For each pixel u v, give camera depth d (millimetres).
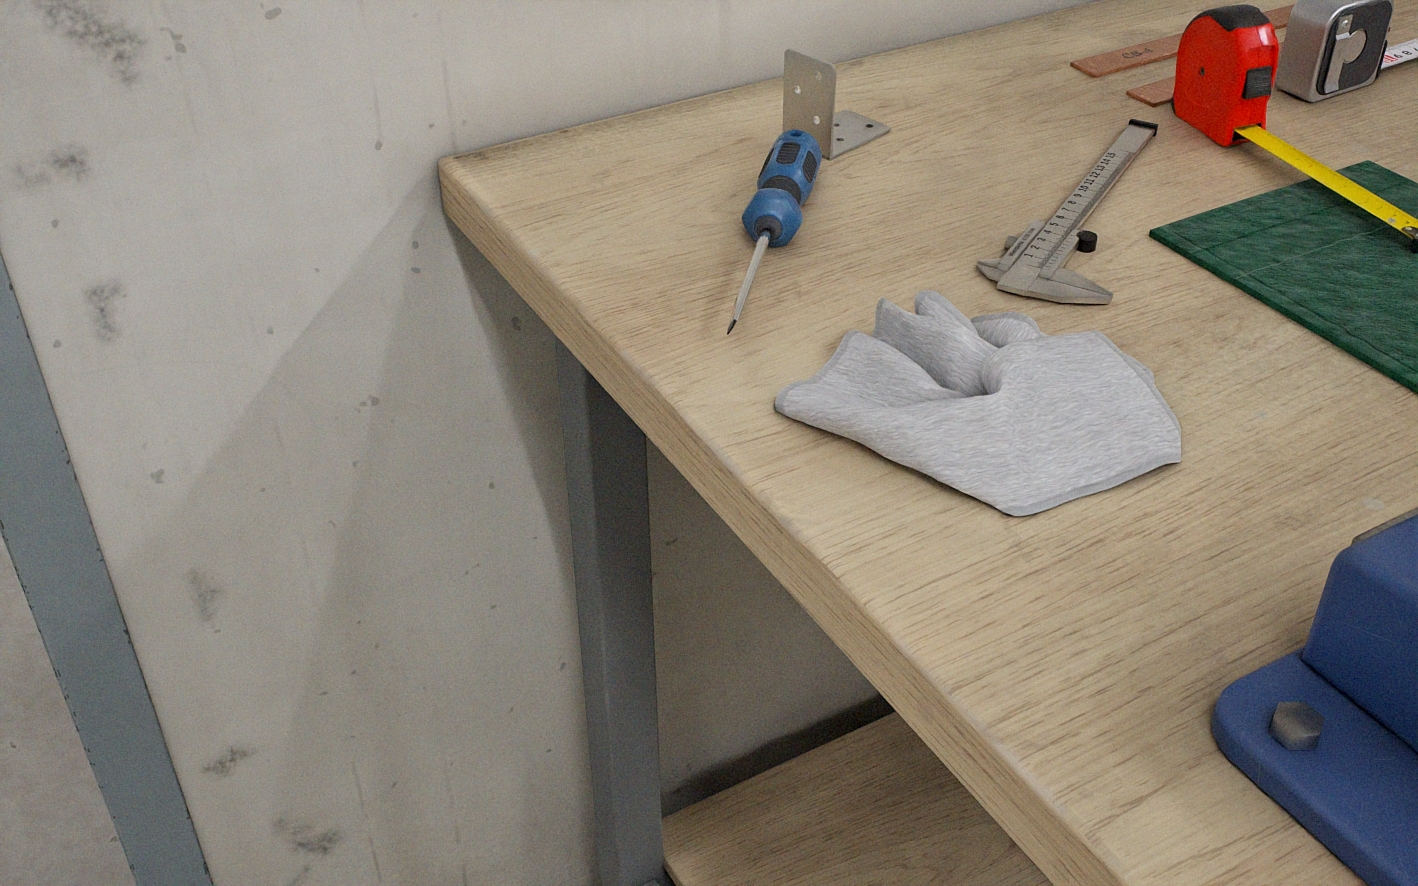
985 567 602
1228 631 571
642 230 830
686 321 753
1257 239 810
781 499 637
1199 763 519
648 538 1043
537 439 1068
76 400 873
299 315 918
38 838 1586
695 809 1304
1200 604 584
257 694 1060
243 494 966
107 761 1017
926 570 600
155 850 1082
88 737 998
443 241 942
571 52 918
